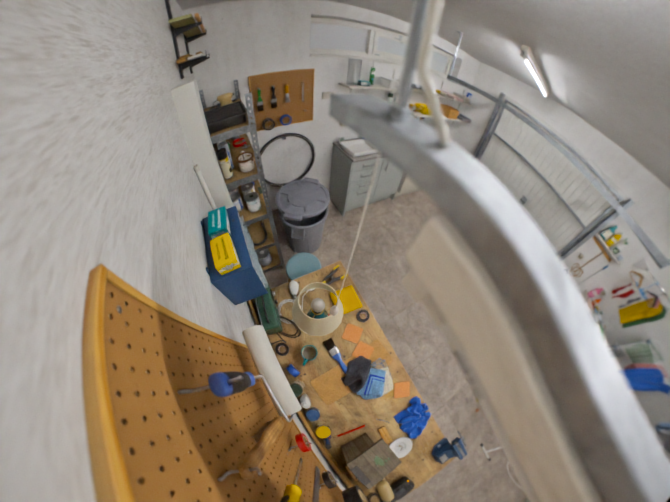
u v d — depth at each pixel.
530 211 2.010
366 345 0.986
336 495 0.282
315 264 1.759
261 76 1.199
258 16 0.727
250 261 0.610
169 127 0.440
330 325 0.779
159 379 0.132
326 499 0.224
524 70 0.760
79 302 0.077
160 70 0.313
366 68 1.479
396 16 0.921
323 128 1.953
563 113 0.880
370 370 0.877
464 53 1.420
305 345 0.983
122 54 0.120
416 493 0.741
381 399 0.816
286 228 1.983
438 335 1.833
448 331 0.120
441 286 0.095
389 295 2.101
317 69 1.351
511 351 0.054
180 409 0.132
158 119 0.346
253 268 0.608
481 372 0.073
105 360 0.073
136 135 0.233
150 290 0.223
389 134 0.100
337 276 1.222
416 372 1.617
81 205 0.098
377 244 2.470
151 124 0.303
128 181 0.210
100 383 0.055
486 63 1.419
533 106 1.240
